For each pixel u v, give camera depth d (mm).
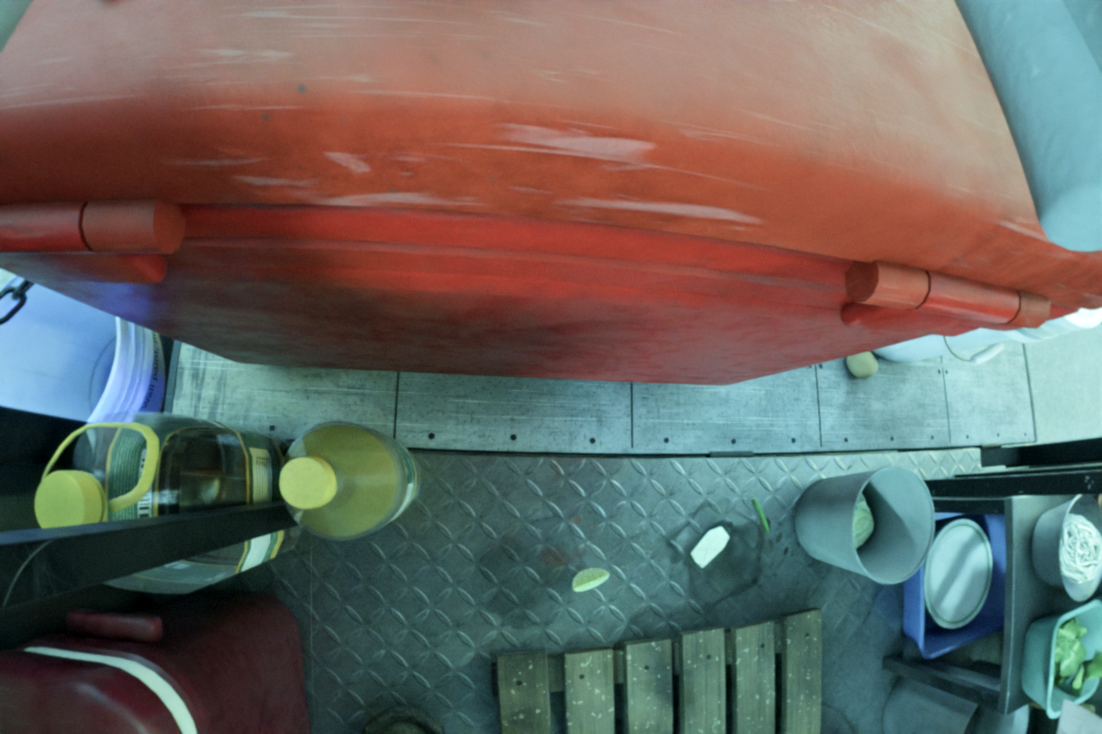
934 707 583
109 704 221
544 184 146
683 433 699
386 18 114
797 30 142
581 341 399
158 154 117
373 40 112
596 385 690
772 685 616
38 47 94
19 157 104
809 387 753
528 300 293
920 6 166
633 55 125
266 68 107
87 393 784
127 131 106
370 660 562
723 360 467
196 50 103
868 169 139
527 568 623
